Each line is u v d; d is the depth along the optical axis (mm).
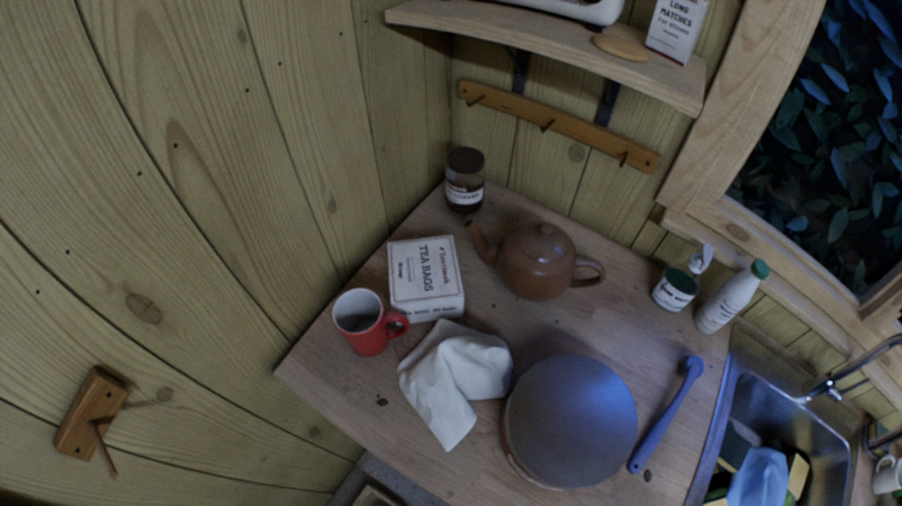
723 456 612
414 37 481
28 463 187
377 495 1286
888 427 470
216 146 317
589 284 621
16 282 155
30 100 103
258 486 735
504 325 637
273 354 597
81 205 202
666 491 497
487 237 728
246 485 684
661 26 298
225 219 381
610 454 448
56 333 215
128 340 313
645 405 568
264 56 300
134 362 330
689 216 578
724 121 397
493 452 536
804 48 245
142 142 237
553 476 437
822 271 466
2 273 137
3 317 147
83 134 172
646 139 519
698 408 562
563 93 540
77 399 249
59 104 133
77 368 251
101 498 310
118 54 160
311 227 536
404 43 472
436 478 517
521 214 760
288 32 304
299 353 606
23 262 158
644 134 514
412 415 562
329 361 600
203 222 353
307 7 300
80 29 110
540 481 457
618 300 665
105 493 317
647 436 528
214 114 292
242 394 560
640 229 675
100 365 282
